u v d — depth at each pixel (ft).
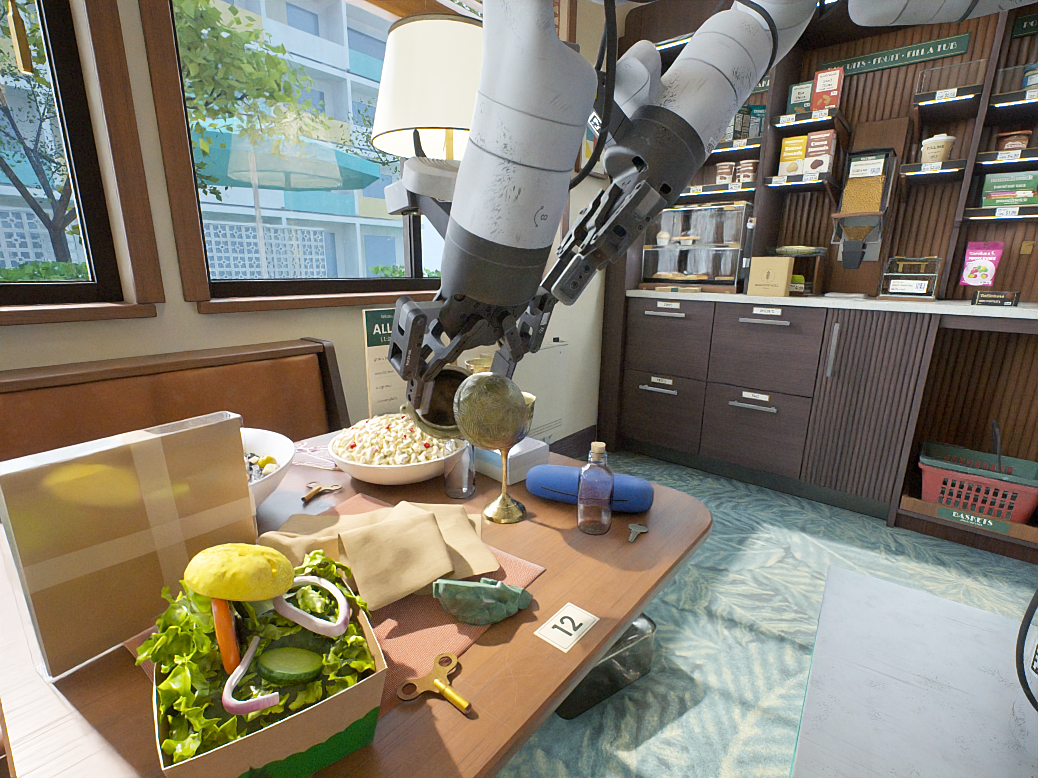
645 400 8.694
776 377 7.258
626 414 8.991
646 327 8.431
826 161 6.750
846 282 7.627
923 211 7.081
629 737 3.650
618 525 1.858
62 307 3.352
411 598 1.434
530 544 1.723
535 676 1.170
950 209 6.895
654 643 4.565
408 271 6.084
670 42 7.371
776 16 1.387
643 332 8.483
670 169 1.306
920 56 6.778
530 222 1.027
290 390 4.211
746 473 7.983
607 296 8.784
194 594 1.025
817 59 7.549
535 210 1.014
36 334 3.320
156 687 0.861
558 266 1.472
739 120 7.339
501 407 1.336
